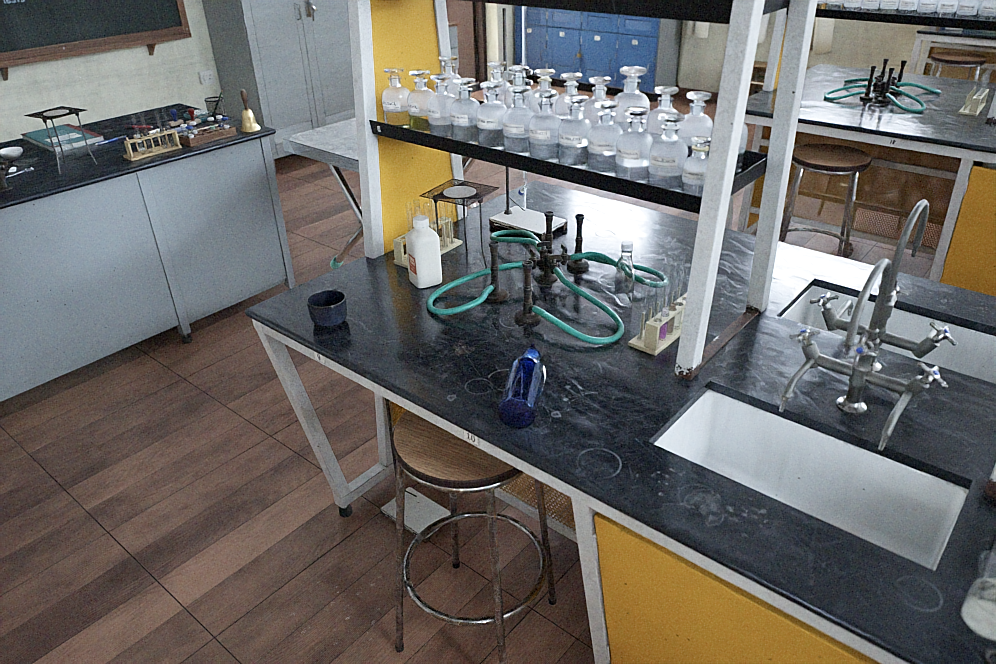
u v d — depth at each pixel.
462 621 1.697
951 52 5.033
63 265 2.742
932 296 1.796
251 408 2.826
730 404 1.501
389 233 2.077
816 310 1.923
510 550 2.193
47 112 2.696
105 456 2.602
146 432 2.714
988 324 1.678
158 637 1.961
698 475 1.271
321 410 2.806
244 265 3.347
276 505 2.375
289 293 1.882
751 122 3.332
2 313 2.634
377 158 1.944
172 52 4.834
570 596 2.046
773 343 1.629
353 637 1.948
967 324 1.704
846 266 1.945
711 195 1.341
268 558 2.186
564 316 1.751
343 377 2.994
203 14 4.910
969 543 1.128
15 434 2.720
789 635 1.142
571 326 1.711
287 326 1.739
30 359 2.759
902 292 1.488
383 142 1.952
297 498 2.400
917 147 2.944
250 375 3.021
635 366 1.563
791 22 1.392
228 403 2.859
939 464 1.281
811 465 1.434
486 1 1.535
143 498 2.416
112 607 2.047
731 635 1.256
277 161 5.431
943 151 2.891
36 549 2.236
